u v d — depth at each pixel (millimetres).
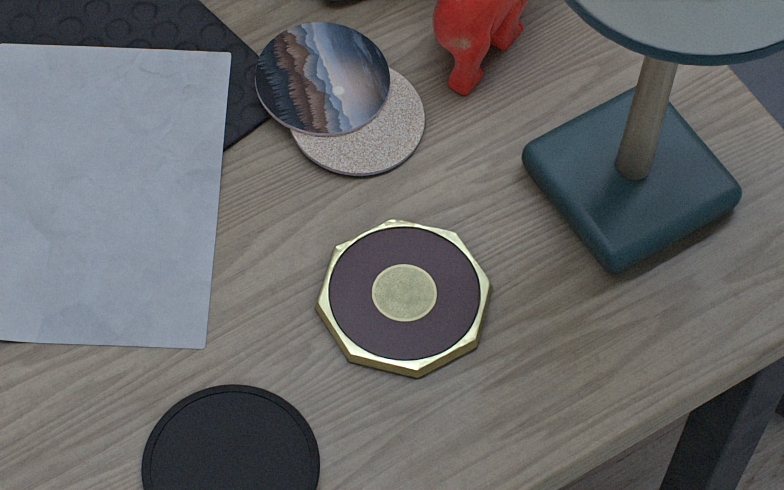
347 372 1030
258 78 1117
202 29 1146
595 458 1017
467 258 1062
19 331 1036
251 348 1036
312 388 1024
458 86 1123
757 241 1081
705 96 1134
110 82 1123
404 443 1008
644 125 1023
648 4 840
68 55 1132
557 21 1161
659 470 1815
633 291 1061
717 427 1250
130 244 1068
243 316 1046
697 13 836
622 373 1034
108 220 1072
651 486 1806
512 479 999
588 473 1812
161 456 998
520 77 1138
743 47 854
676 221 1060
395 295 1047
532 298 1057
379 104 1114
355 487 994
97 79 1124
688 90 1136
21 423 1009
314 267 1064
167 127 1106
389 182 1096
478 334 1038
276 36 1134
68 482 991
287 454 1000
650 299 1059
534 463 1004
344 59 1129
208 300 1051
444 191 1093
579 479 1808
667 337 1046
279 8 1161
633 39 859
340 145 1101
